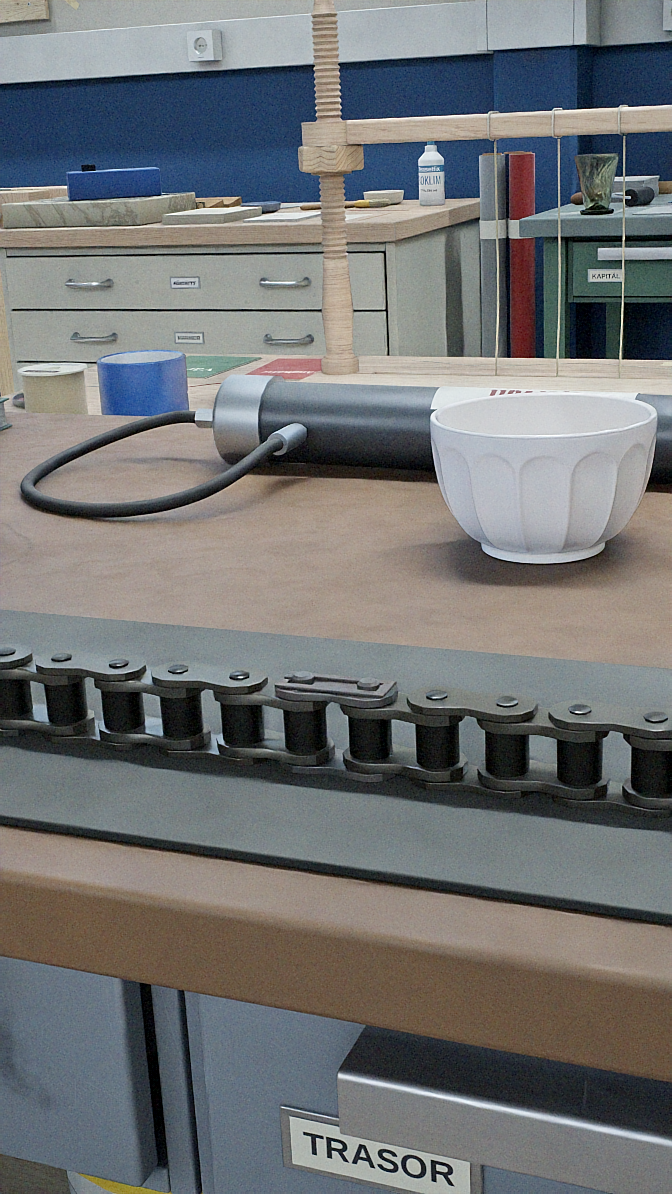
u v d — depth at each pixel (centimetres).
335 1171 52.1
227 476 91.3
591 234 289.4
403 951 43.5
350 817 50.2
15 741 57.8
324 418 98.7
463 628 69.2
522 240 331.5
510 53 345.8
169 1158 57.4
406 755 53.1
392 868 46.7
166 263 326.4
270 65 381.6
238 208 337.9
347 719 58.4
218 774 54.0
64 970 54.2
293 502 93.4
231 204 382.5
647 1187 43.7
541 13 337.7
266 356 191.1
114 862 48.8
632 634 67.3
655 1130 43.3
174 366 130.9
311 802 51.4
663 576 75.3
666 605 71.0
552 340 302.8
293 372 176.9
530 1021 42.7
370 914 44.8
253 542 85.0
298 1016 50.8
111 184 338.0
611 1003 41.5
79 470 105.0
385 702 52.0
